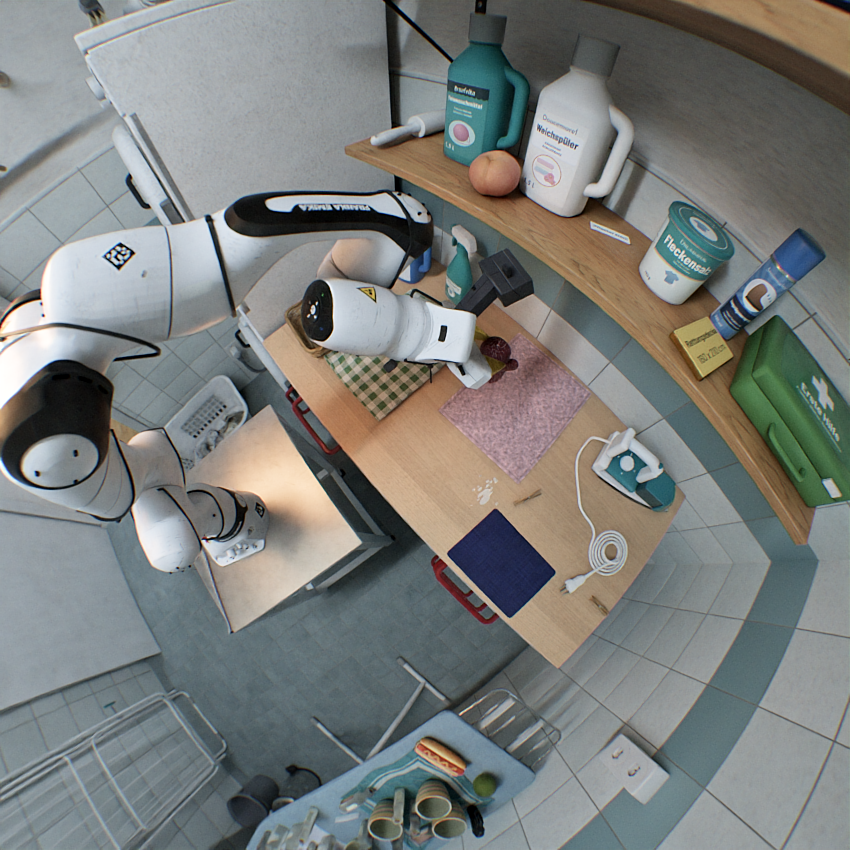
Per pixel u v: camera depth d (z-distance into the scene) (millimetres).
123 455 302
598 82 232
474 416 825
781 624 394
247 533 659
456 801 484
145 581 1406
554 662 618
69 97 322
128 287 166
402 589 1505
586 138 293
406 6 338
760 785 201
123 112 236
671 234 303
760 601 494
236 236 217
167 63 225
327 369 869
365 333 351
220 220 213
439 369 866
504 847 387
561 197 398
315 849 400
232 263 226
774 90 146
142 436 423
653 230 422
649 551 708
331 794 492
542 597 678
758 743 254
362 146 515
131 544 1477
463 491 766
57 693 630
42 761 415
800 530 263
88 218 573
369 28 354
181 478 463
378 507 1643
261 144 456
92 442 172
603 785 412
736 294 310
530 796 505
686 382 342
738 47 115
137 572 1419
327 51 359
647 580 1069
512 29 291
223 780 946
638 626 879
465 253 767
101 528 1482
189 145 355
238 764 1045
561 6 223
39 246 494
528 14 257
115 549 1452
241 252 226
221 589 678
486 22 237
